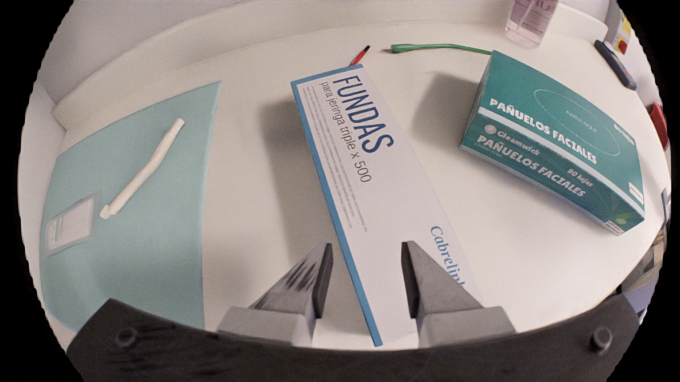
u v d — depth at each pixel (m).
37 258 0.187
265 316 0.058
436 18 0.337
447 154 0.225
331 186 0.167
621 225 0.153
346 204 0.161
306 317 0.063
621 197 0.136
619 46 0.307
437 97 0.259
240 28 0.303
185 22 0.274
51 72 0.206
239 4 0.274
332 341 0.161
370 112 0.194
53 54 0.176
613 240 0.166
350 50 0.306
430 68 0.282
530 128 0.172
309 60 0.301
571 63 0.297
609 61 0.305
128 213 0.218
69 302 0.164
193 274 0.187
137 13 0.242
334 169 0.173
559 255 0.171
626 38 0.268
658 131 0.570
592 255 0.165
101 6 0.190
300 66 0.297
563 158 0.158
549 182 0.187
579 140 0.164
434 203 0.157
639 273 0.573
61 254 0.195
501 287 0.168
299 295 0.069
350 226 0.154
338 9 0.309
